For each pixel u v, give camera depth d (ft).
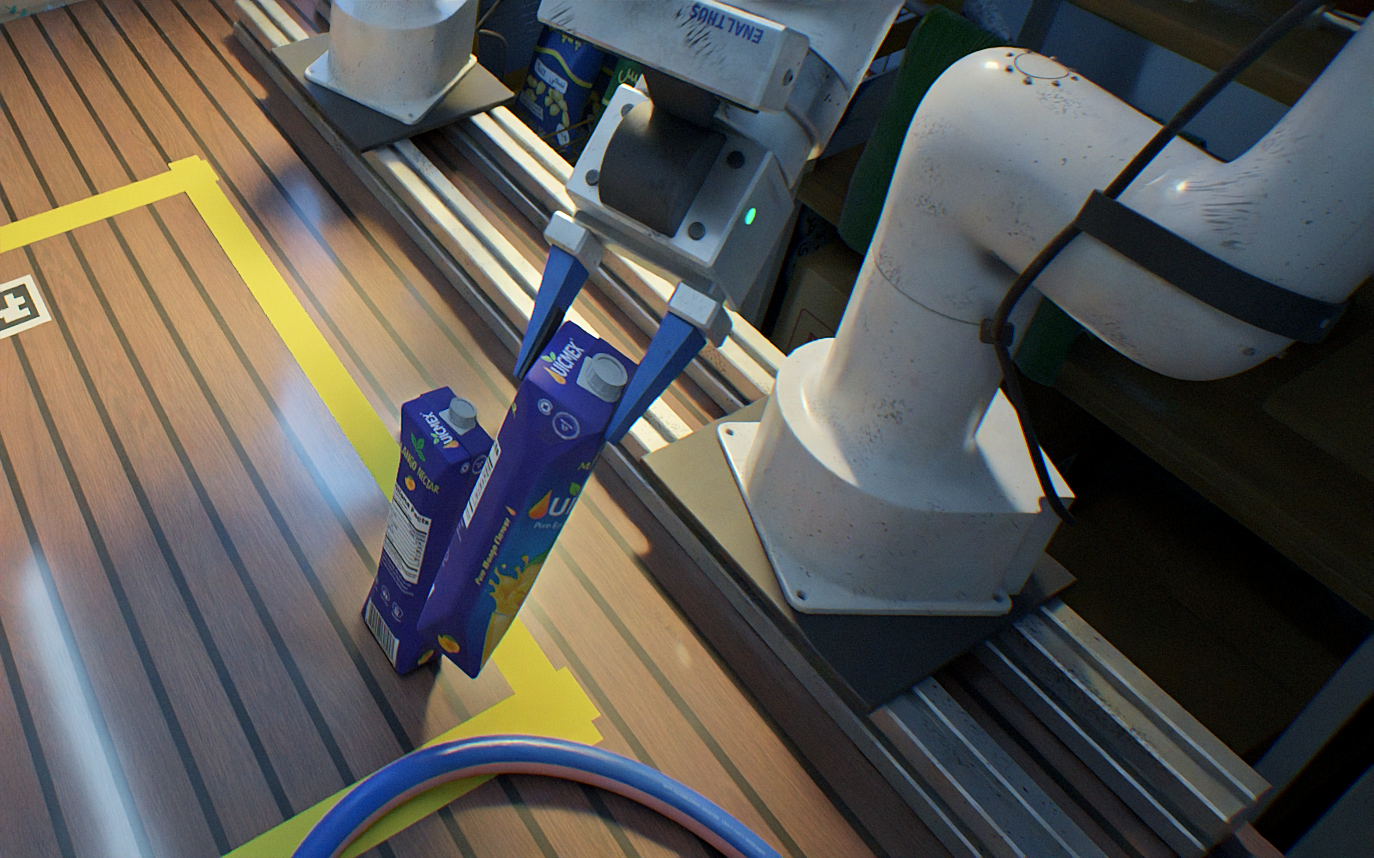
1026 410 1.885
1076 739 2.093
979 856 1.933
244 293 3.124
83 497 2.631
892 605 2.151
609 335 2.951
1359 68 1.372
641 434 2.529
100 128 3.744
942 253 1.880
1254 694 4.220
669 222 1.416
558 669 2.271
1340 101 1.385
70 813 2.096
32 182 3.539
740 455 2.428
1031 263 1.685
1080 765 2.092
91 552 2.518
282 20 3.945
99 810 2.099
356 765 2.143
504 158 3.348
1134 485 4.927
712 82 1.255
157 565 2.487
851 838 2.013
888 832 2.018
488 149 3.414
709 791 2.083
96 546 2.529
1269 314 1.465
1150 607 4.497
